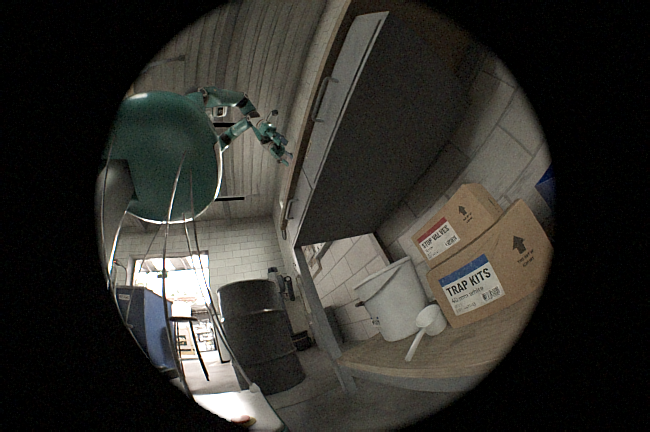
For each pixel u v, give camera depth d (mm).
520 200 172
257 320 811
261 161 3221
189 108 303
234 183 3334
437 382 151
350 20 250
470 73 380
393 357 307
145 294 803
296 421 264
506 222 198
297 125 2341
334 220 717
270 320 858
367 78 289
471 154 516
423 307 440
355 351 501
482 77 364
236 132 795
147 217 422
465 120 506
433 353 222
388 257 935
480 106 426
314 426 227
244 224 4150
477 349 138
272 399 463
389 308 459
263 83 2058
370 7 219
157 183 362
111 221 201
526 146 293
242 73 1800
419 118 423
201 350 4238
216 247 3442
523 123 278
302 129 498
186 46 1045
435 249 360
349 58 291
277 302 1018
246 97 701
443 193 661
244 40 1405
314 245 2004
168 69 1148
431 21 246
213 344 4738
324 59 340
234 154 2822
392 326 438
